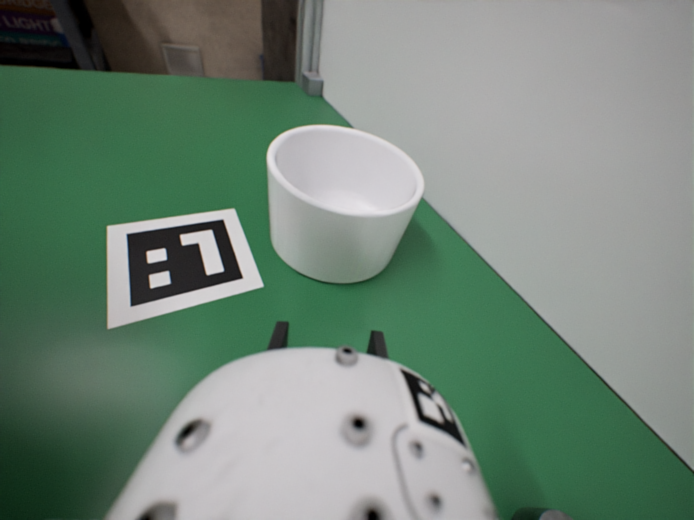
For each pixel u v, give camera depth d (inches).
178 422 2.08
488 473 6.17
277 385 2.11
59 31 31.56
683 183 6.10
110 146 10.70
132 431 5.34
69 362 5.85
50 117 11.07
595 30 6.67
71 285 6.91
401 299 8.85
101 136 10.98
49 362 5.77
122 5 41.20
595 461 6.84
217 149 12.10
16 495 4.51
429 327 8.38
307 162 9.71
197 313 7.13
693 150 5.87
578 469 6.63
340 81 16.53
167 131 12.18
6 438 4.91
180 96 14.53
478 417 6.93
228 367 2.50
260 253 8.85
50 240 7.58
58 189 8.79
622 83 6.51
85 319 6.46
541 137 8.23
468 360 7.93
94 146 10.50
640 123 6.43
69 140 10.42
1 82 11.92
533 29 7.72
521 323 9.28
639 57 6.18
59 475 4.75
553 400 7.68
